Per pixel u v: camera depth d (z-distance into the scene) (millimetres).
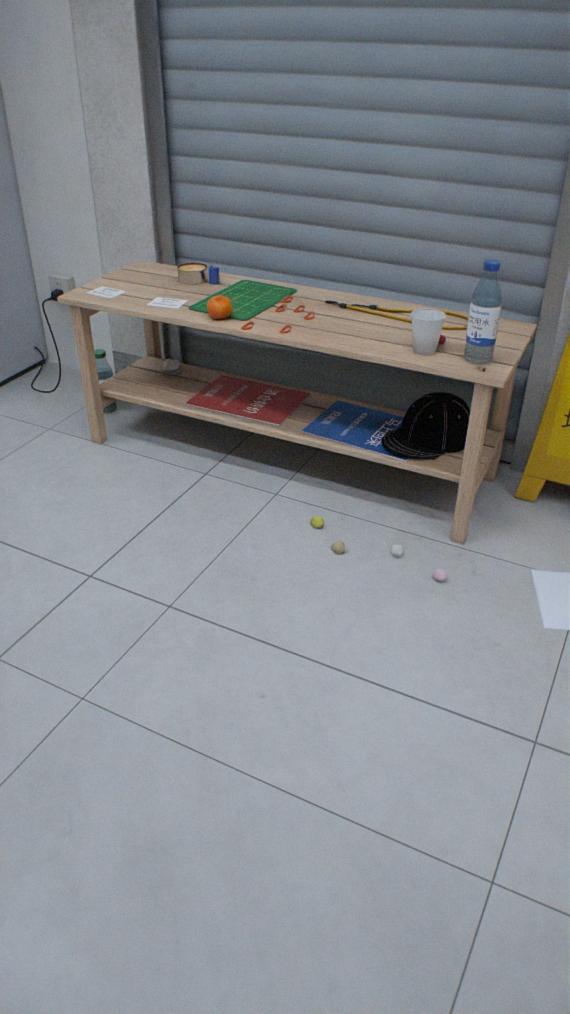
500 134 1712
